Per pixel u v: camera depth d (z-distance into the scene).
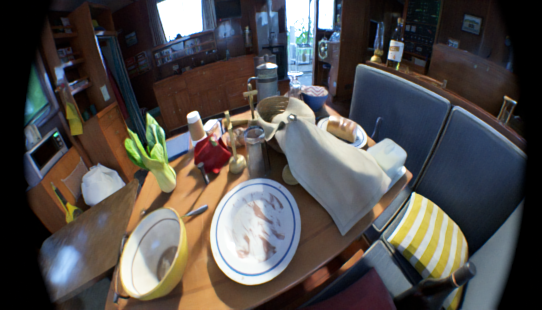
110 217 0.547
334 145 0.269
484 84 0.570
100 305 0.375
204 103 2.234
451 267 0.232
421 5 1.134
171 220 0.226
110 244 0.437
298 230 0.245
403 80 0.547
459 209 0.335
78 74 0.778
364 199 0.208
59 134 0.574
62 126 0.618
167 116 2.031
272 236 0.253
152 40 1.722
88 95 0.944
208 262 0.223
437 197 0.443
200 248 0.240
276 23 2.478
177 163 0.436
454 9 0.771
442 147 0.405
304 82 3.871
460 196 0.332
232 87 2.318
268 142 0.456
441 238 0.304
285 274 0.209
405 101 0.552
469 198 0.292
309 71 4.816
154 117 1.911
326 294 0.376
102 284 0.460
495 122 0.195
